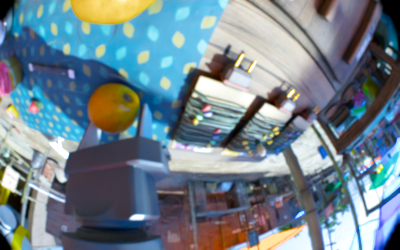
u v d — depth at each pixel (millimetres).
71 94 139
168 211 3510
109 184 75
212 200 4451
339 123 1156
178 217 3635
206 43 124
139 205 71
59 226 1664
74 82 127
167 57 132
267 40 121
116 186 75
